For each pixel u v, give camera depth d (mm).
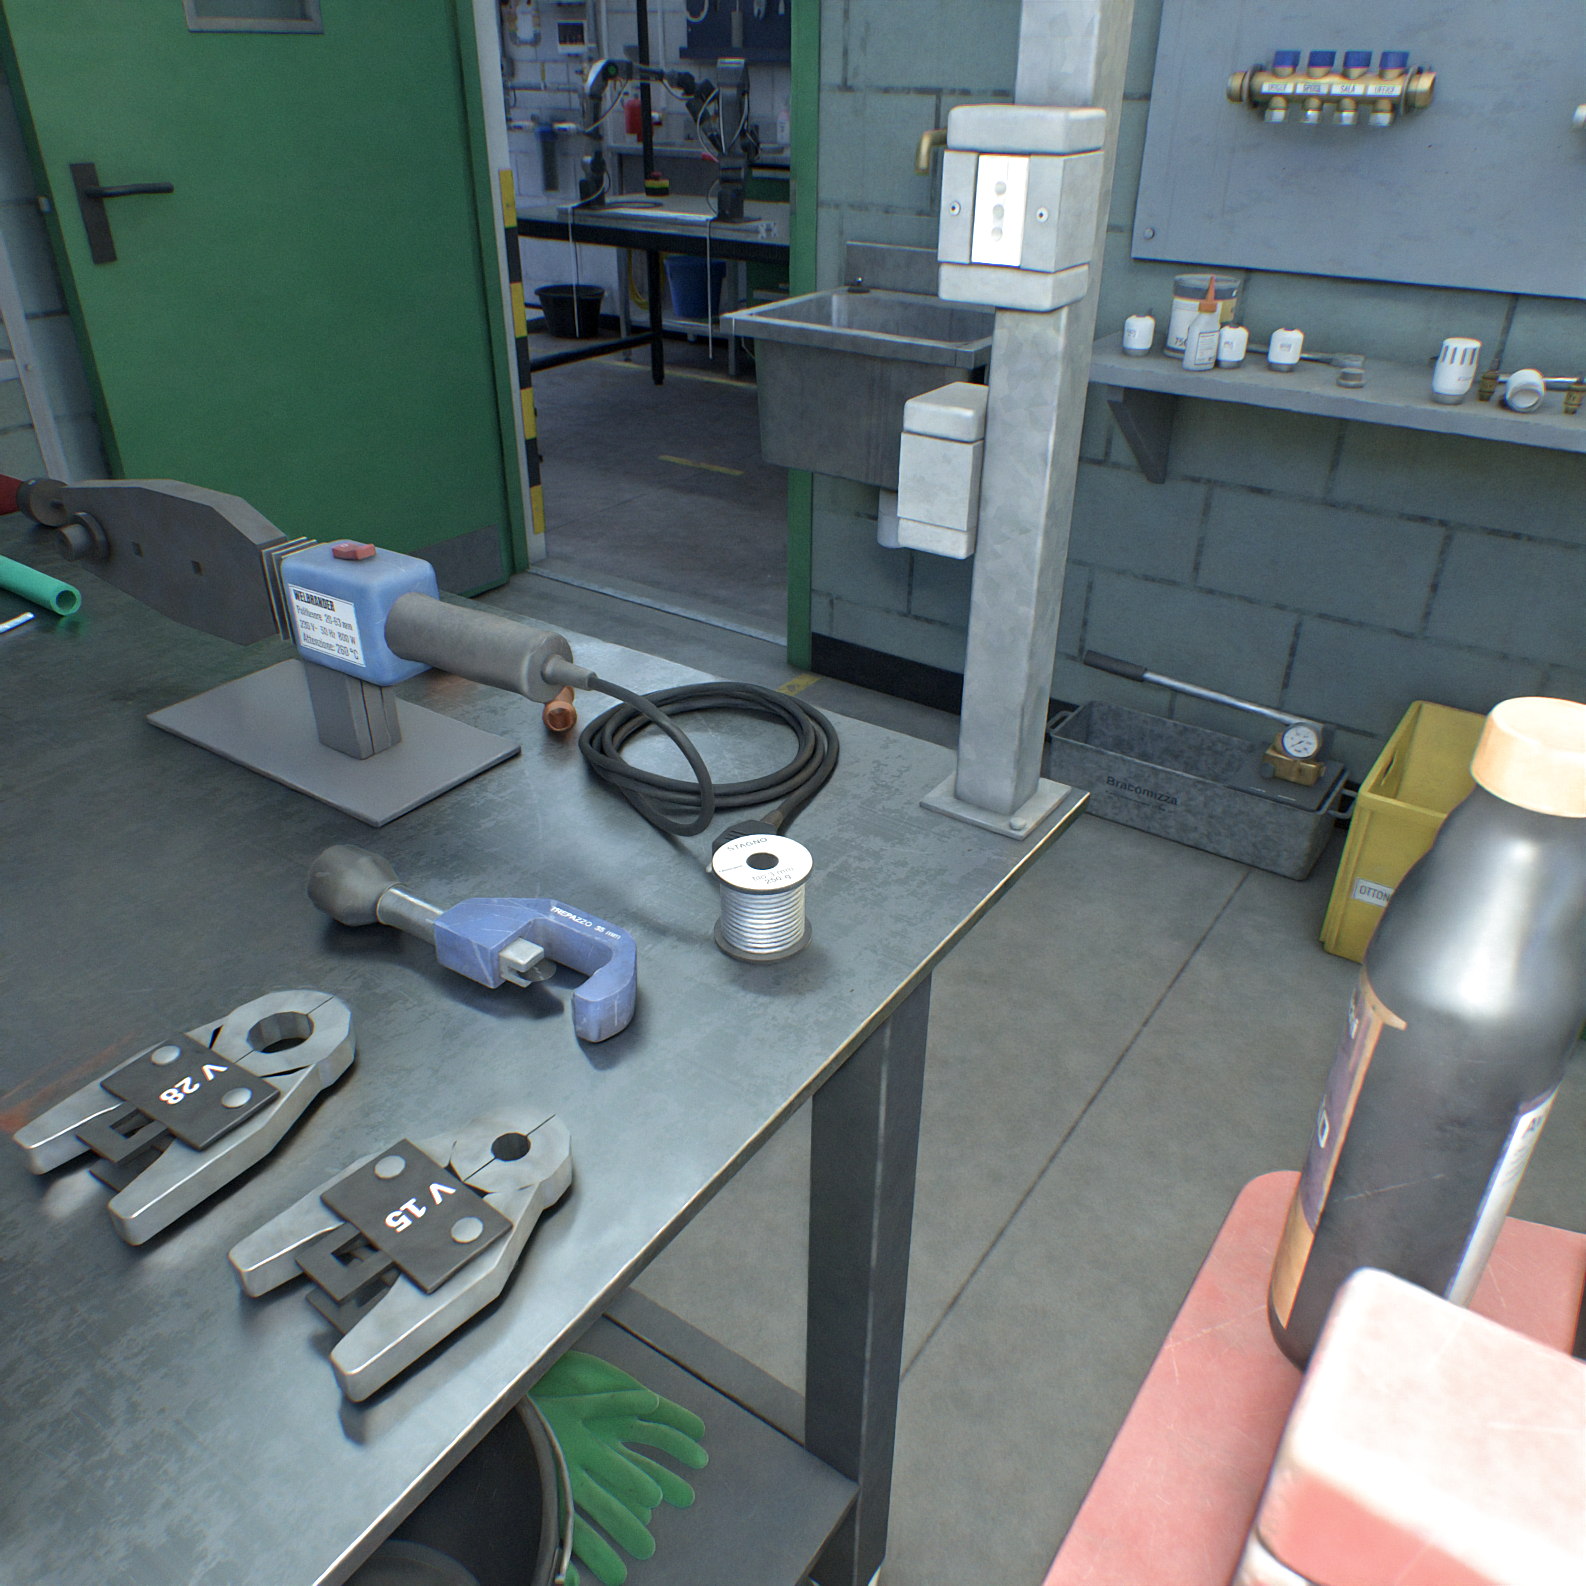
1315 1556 200
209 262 2538
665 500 4119
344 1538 399
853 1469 1078
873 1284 955
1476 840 370
